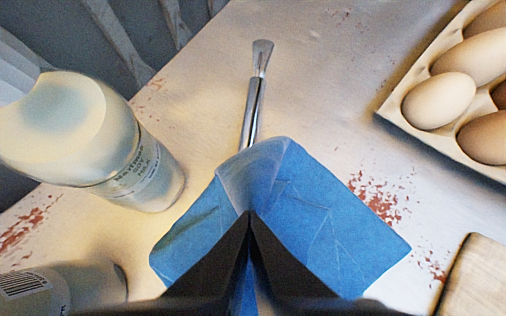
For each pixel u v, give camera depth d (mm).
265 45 294
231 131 264
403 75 282
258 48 292
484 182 242
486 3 274
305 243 212
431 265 220
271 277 74
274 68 289
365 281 214
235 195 153
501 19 249
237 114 271
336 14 312
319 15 312
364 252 215
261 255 85
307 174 242
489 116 222
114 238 232
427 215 233
